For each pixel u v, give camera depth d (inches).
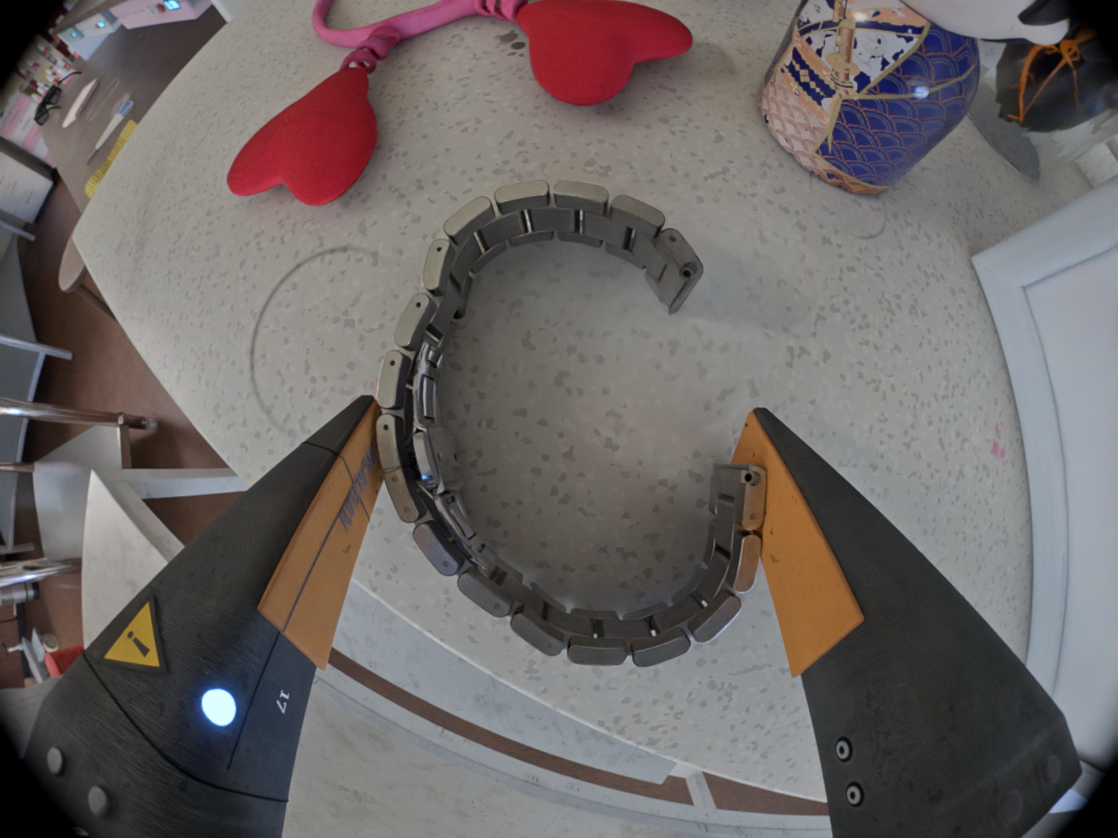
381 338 4.48
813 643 2.29
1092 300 2.49
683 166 4.62
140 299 4.70
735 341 4.39
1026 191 4.59
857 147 3.69
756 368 4.36
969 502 4.11
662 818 10.44
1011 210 4.54
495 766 11.17
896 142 3.31
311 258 4.61
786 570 2.82
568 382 4.38
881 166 3.80
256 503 2.38
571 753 24.81
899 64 2.42
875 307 4.40
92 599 10.99
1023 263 3.39
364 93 4.38
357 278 4.56
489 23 4.99
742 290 4.44
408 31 4.84
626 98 4.74
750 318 4.41
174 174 4.95
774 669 4.01
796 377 4.34
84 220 5.06
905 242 4.48
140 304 4.69
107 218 4.99
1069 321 2.98
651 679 4.05
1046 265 3.00
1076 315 2.83
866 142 3.54
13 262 37.57
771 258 4.48
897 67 2.46
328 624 2.50
